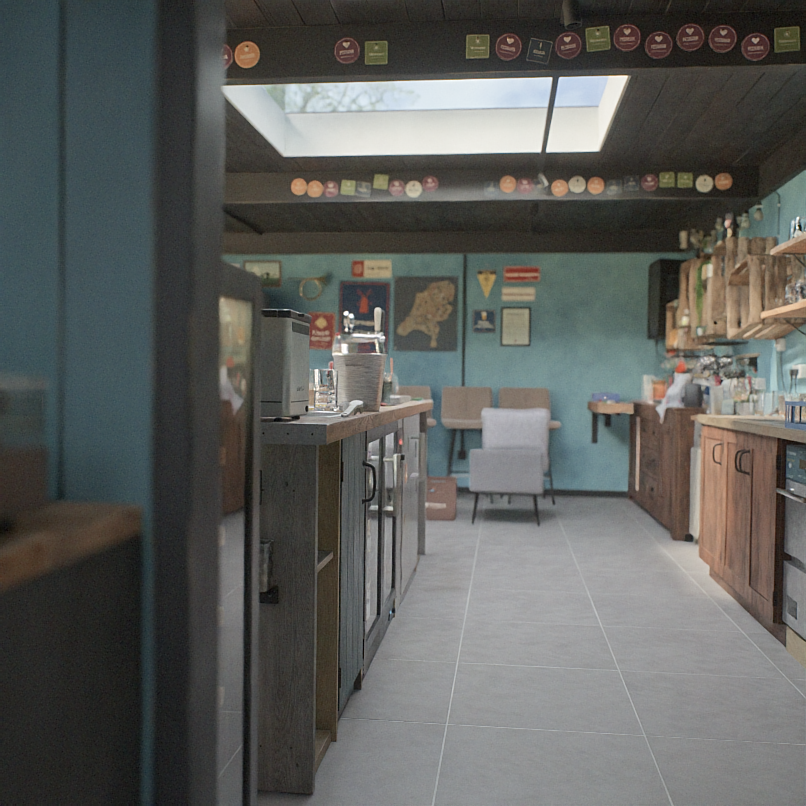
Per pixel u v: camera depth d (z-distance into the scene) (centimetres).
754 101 437.1
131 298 95.3
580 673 317.6
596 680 310.3
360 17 343.2
